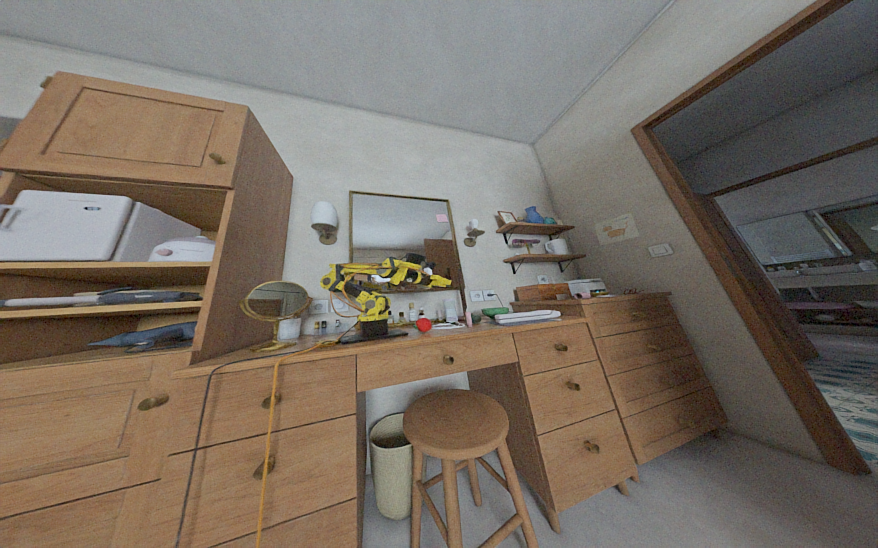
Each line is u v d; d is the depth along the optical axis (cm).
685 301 97.7
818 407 70.2
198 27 95.2
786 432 74.6
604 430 63.8
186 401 40.5
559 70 125.0
